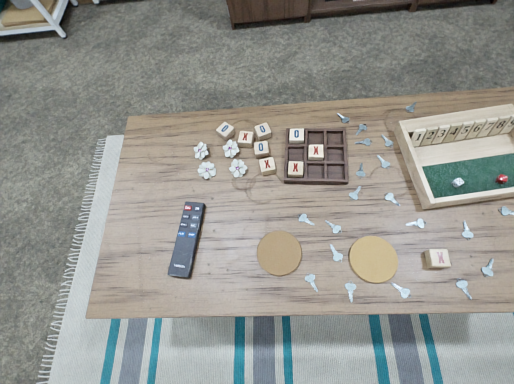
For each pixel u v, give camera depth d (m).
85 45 1.609
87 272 1.076
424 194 0.598
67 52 1.600
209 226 0.647
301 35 1.475
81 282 1.063
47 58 1.596
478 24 1.387
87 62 1.551
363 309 0.549
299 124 0.733
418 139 0.642
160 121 0.782
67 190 1.236
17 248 1.149
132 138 0.768
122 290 0.608
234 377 0.894
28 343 0.999
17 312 1.046
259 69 1.409
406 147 0.645
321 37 1.455
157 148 0.747
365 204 0.632
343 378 0.866
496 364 0.843
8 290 1.083
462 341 0.874
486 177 0.621
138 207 0.683
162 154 0.738
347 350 0.894
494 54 1.305
